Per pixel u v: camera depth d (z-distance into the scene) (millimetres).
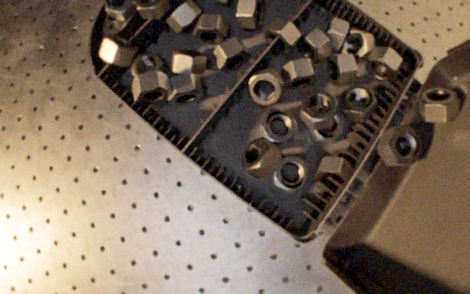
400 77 237
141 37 246
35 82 264
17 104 260
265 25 269
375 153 248
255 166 213
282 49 246
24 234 236
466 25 274
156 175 246
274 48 248
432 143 198
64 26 276
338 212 239
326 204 218
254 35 267
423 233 149
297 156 246
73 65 267
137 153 249
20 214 239
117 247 235
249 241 235
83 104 259
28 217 239
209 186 244
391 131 190
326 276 229
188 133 250
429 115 193
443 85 219
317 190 241
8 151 251
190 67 231
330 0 247
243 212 240
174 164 248
